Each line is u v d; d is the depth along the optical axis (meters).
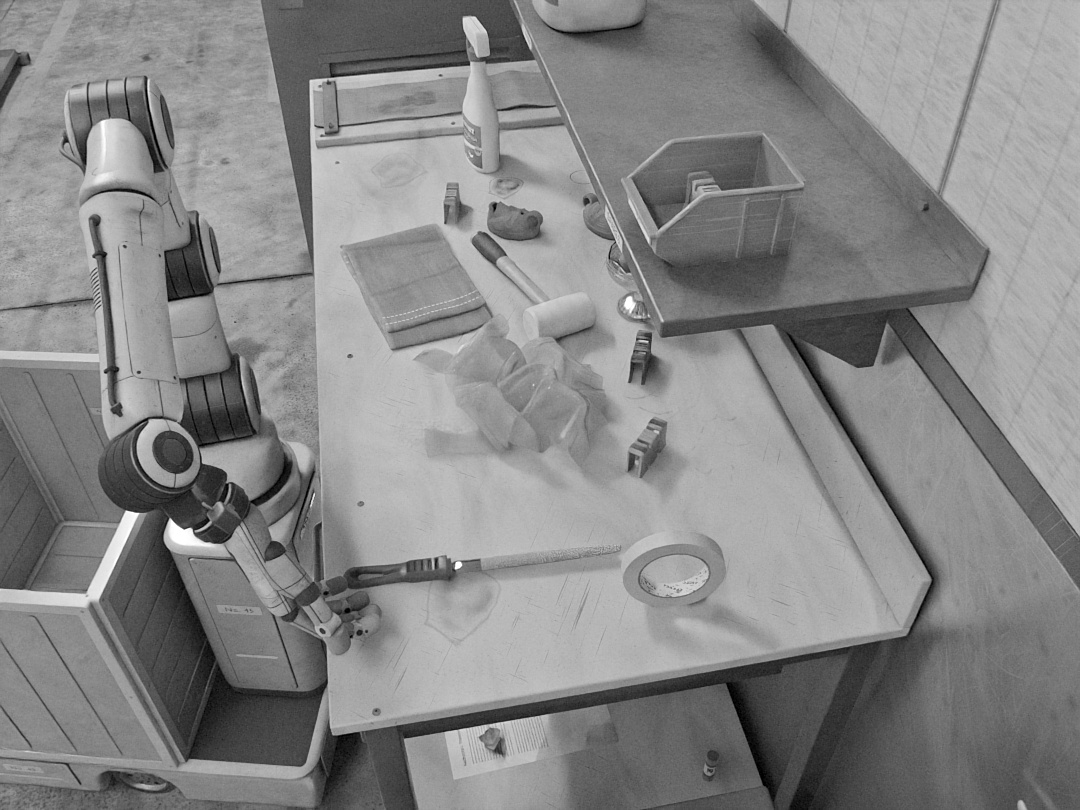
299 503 1.607
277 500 1.546
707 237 0.894
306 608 0.997
